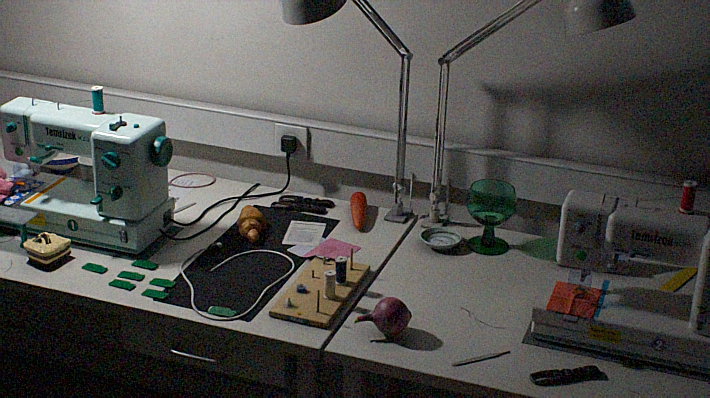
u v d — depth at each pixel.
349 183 2.762
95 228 2.426
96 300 2.258
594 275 2.410
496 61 2.507
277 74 2.711
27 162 2.502
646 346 2.083
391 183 2.721
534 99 2.511
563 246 2.130
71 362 3.312
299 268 2.398
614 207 2.087
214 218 2.606
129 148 2.330
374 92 2.641
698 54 2.348
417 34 2.547
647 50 2.382
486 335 2.174
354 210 2.605
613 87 2.439
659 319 2.102
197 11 2.719
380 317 2.132
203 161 2.885
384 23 2.406
